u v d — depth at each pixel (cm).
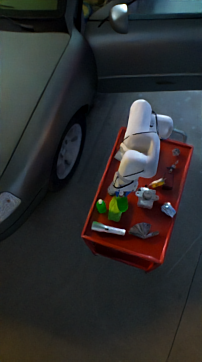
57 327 202.6
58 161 203.9
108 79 214.5
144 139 99.0
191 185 234.0
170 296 204.6
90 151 252.1
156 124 109.1
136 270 213.3
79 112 206.8
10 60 173.9
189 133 251.3
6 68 172.8
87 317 203.7
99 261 217.8
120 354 192.9
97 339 197.7
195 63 196.8
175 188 150.8
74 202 236.3
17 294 213.0
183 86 224.7
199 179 235.3
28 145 164.5
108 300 207.0
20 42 176.6
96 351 194.8
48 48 174.8
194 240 217.9
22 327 204.1
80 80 183.8
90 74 194.4
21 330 203.3
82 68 182.3
